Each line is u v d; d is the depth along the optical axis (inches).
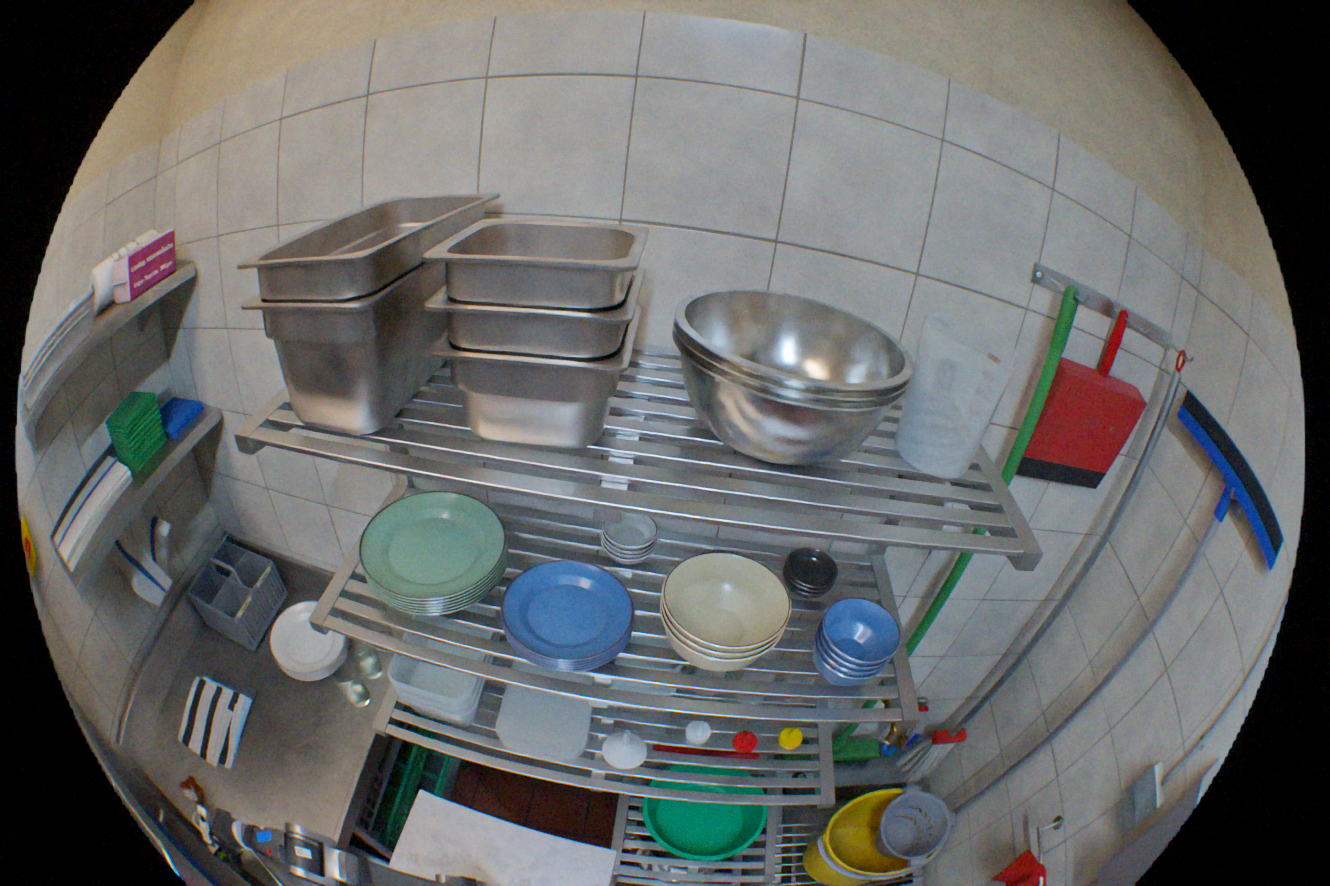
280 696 36.10
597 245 20.91
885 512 19.23
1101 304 24.47
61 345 12.53
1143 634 24.21
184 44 14.17
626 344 19.07
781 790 54.63
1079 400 26.25
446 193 26.09
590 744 35.46
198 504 40.76
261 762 29.50
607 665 26.89
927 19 17.86
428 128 23.94
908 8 17.73
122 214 19.99
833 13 18.90
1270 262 7.50
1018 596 38.46
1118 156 18.74
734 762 35.15
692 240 26.78
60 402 16.54
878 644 26.58
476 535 31.45
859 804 45.14
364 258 14.61
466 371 18.03
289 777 29.60
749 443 19.57
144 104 14.31
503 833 30.81
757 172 24.47
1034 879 21.46
